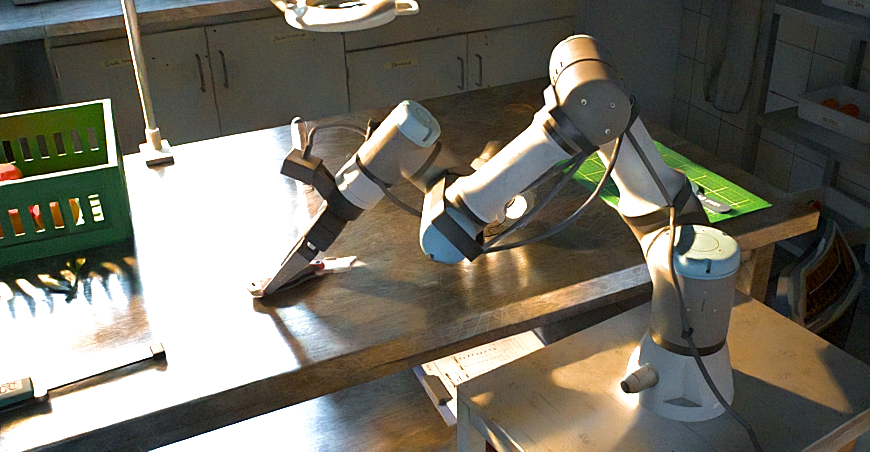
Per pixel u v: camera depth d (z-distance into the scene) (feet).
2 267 3.938
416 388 6.200
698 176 4.634
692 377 3.146
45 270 3.907
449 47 9.835
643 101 11.801
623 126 2.853
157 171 4.849
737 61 10.552
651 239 3.303
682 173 3.384
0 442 2.904
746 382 3.388
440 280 3.768
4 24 7.783
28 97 9.173
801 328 3.701
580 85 2.796
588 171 4.716
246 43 8.752
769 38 8.356
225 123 9.018
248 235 4.164
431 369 6.369
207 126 8.944
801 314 6.849
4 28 7.660
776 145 10.584
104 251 4.052
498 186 3.000
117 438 3.002
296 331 3.448
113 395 3.114
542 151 2.927
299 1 4.715
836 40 9.406
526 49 10.321
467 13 9.750
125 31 8.228
